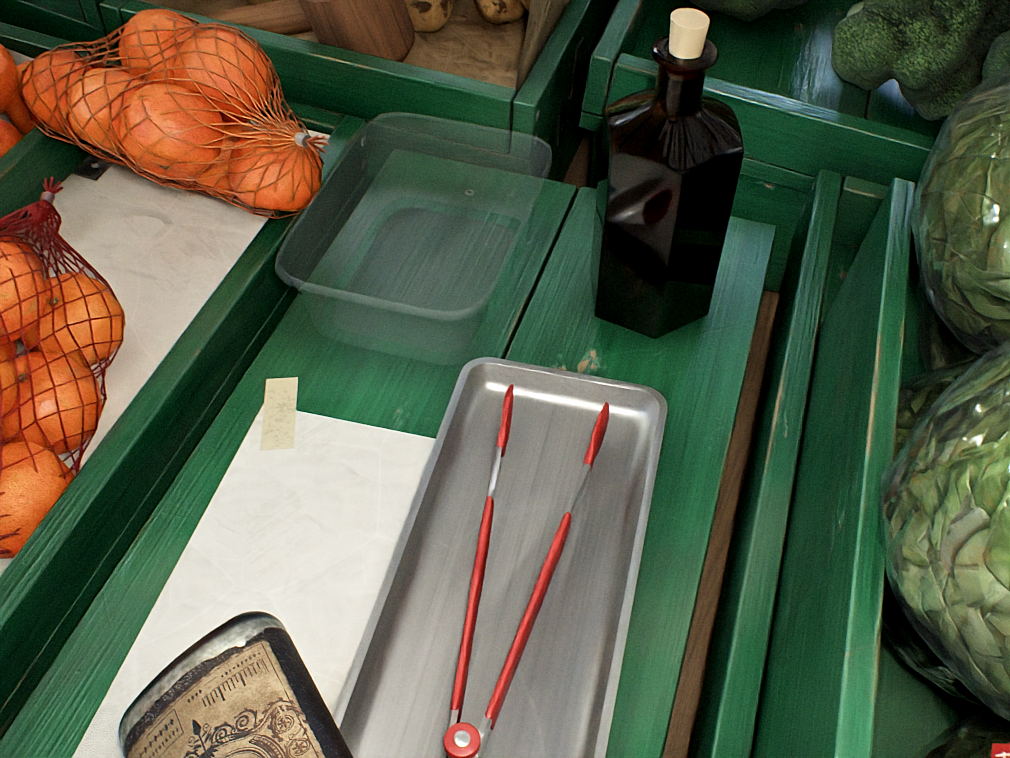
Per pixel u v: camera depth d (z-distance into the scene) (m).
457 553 0.528
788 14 0.901
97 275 0.626
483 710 0.471
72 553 0.520
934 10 0.743
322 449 0.573
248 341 0.662
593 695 0.475
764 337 0.819
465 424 0.583
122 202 0.746
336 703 0.473
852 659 0.348
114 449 0.545
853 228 0.733
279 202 0.642
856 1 0.931
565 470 0.565
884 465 0.404
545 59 0.759
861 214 0.722
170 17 0.667
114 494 0.545
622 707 0.474
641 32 0.854
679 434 0.584
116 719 0.467
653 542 0.535
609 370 0.617
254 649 0.428
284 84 0.775
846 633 0.355
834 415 0.495
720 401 0.601
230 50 0.626
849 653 0.349
